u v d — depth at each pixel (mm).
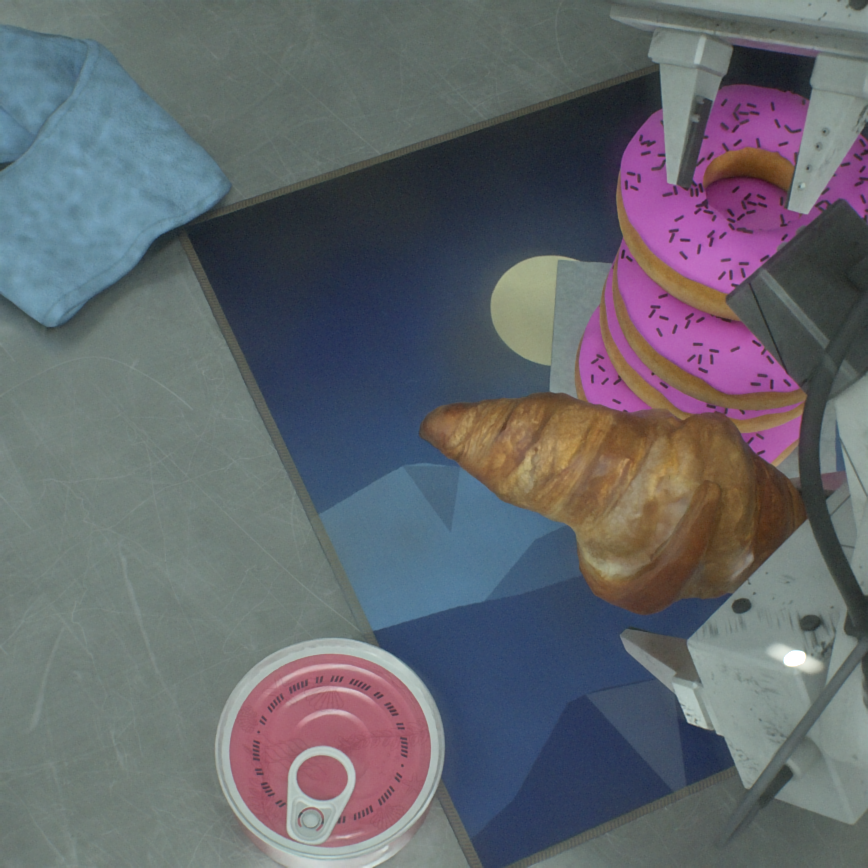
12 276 810
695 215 691
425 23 919
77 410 805
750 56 920
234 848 720
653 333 713
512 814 731
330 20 916
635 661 765
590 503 623
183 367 819
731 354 705
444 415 631
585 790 738
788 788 580
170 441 801
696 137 640
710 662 568
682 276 688
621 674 762
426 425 634
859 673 515
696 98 637
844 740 518
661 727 752
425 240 856
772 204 740
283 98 892
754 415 743
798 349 524
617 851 729
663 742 749
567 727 749
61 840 717
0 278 812
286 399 812
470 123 892
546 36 920
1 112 857
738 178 748
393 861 721
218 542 780
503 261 853
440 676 756
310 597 771
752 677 556
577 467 621
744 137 717
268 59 902
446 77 904
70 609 762
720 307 690
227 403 811
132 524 781
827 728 522
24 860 712
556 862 725
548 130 890
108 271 824
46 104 844
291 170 872
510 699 754
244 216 856
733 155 721
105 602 764
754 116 718
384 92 897
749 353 705
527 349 832
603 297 772
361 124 887
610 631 770
